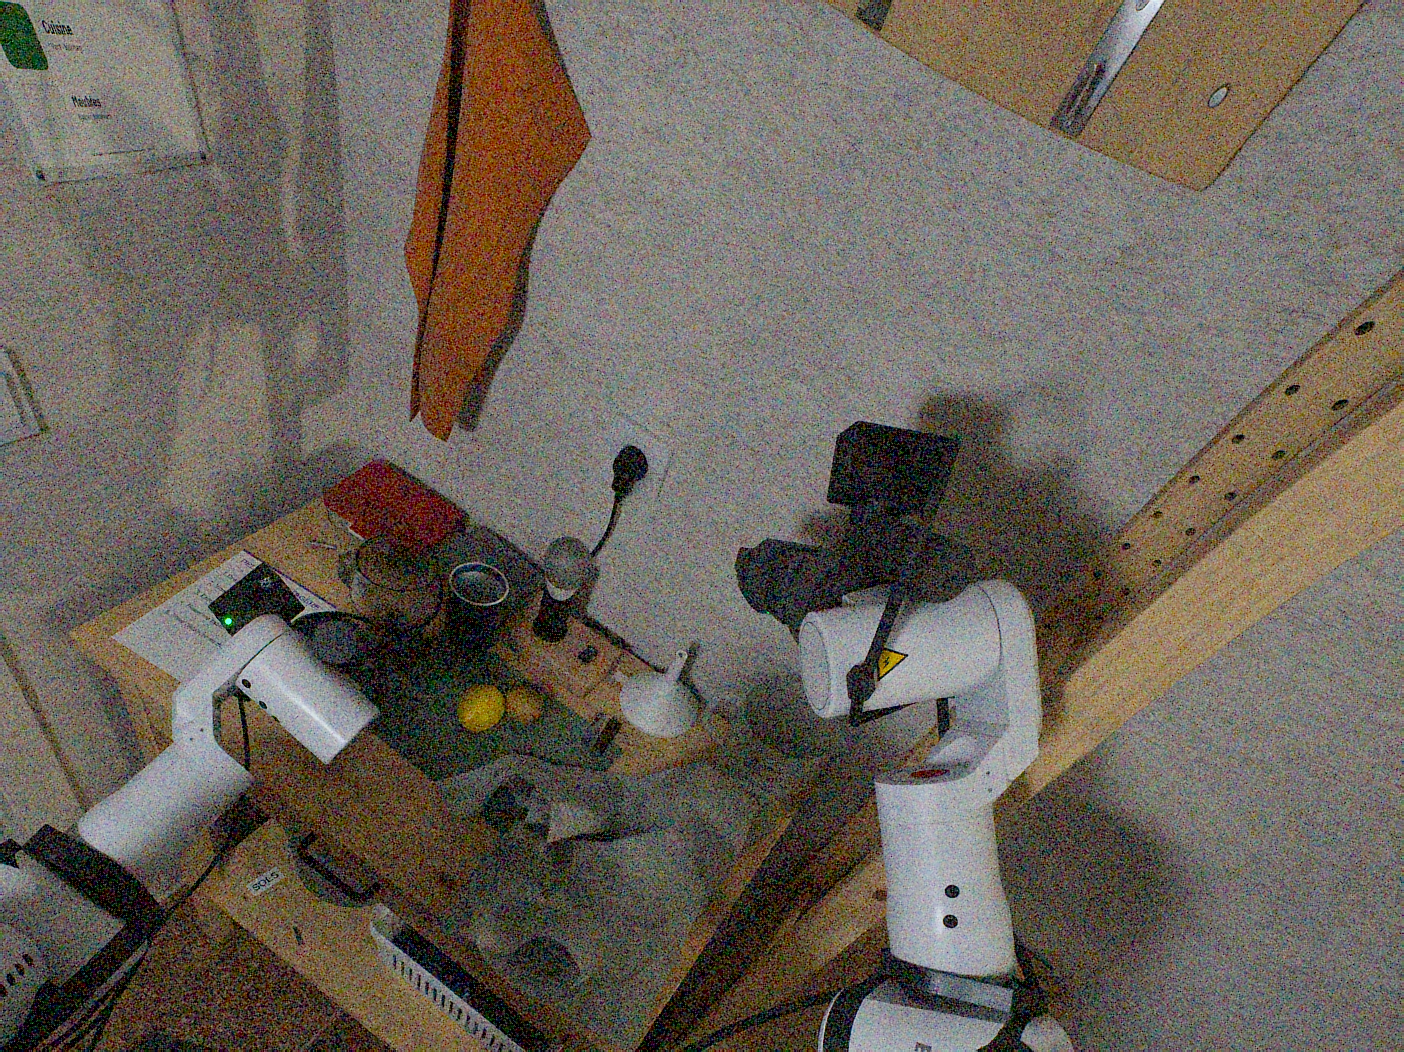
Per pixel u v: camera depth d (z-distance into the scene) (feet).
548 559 3.385
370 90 3.070
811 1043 4.432
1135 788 3.004
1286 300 2.126
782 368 2.796
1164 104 2.021
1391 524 1.416
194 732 2.189
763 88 2.403
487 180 2.746
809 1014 4.328
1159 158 2.055
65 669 3.635
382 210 3.315
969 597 1.628
